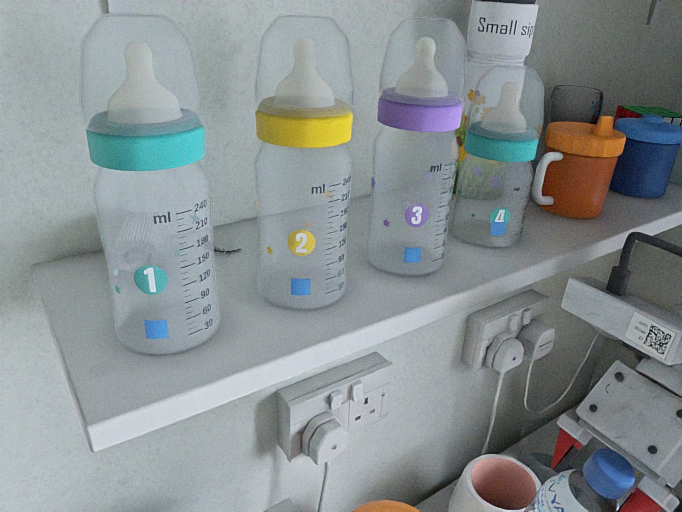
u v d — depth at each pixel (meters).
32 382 0.437
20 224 0.386
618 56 0.732
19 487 0.467
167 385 0.286
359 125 0.526
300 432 0.603
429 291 0.389
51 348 0.436
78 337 0.320
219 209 0.475
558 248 0.465
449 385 0.814
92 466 0.503
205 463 0.586
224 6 0.408
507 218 0.445
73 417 0.472
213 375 0.295
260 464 0.639
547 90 0.672
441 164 0.368
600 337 1.079
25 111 0.360
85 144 0.390
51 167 0.383
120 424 0.265
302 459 0.681
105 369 0.295
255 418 0.603
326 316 0.353
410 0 0.502
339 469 0.736
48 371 0.442
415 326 0.372
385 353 0.692
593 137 0.492
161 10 0.384
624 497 0.713
